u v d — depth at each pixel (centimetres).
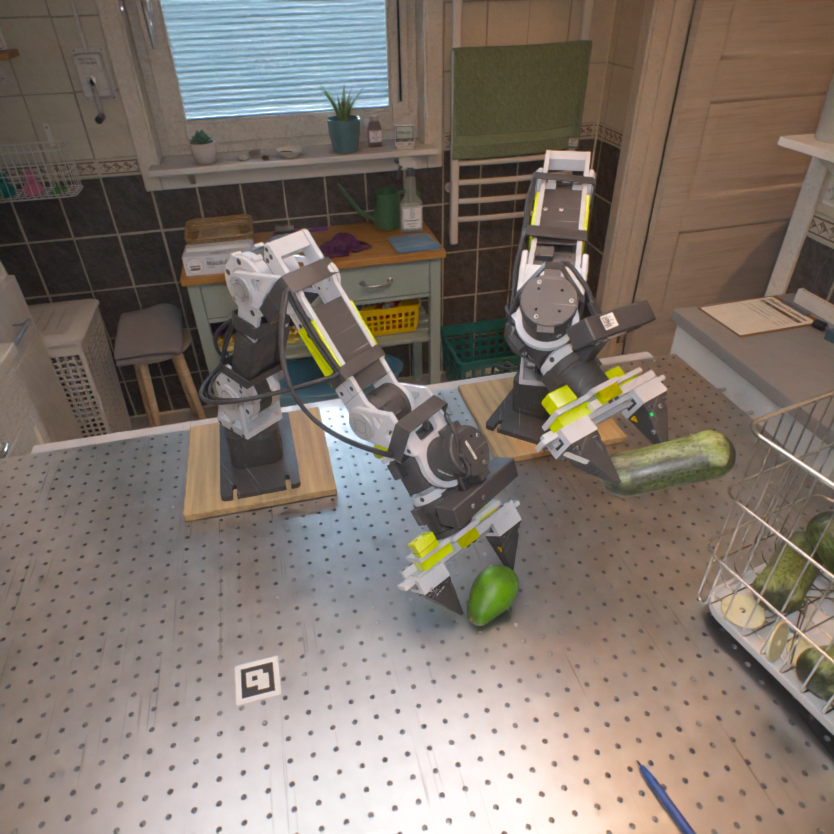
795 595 73.2
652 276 249.0
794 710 71.3
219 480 103.4
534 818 62.9
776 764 66.6
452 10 201.9
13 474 108.1
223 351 88.8
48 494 103.7
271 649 79.1
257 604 84.8
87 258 226.6
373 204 239.2
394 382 79.5
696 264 252.0
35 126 199.8
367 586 86.9
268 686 75.0
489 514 82.4
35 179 203.8
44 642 80.7
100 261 228.3
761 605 75.7
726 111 217.6
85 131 203.8
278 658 78.1
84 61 188.8
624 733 69.6
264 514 98.8
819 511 96.9
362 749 68.8
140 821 63.4
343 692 74.2
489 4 209.3
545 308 66.1
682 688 73.7
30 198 211.3
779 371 130.0
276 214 233.0
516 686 74.4
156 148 213.3
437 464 73.3
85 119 201.8
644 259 246.6
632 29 210.6
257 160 214.6
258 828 62.7
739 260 256.6
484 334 285.3
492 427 112.3
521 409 114.8
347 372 74.7
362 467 107.6
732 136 223.5
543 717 71.3
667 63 205.4
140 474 107.4
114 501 102.0
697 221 239.7
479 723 70.8
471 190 244.9
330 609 83.9
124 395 261.6
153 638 80.8
